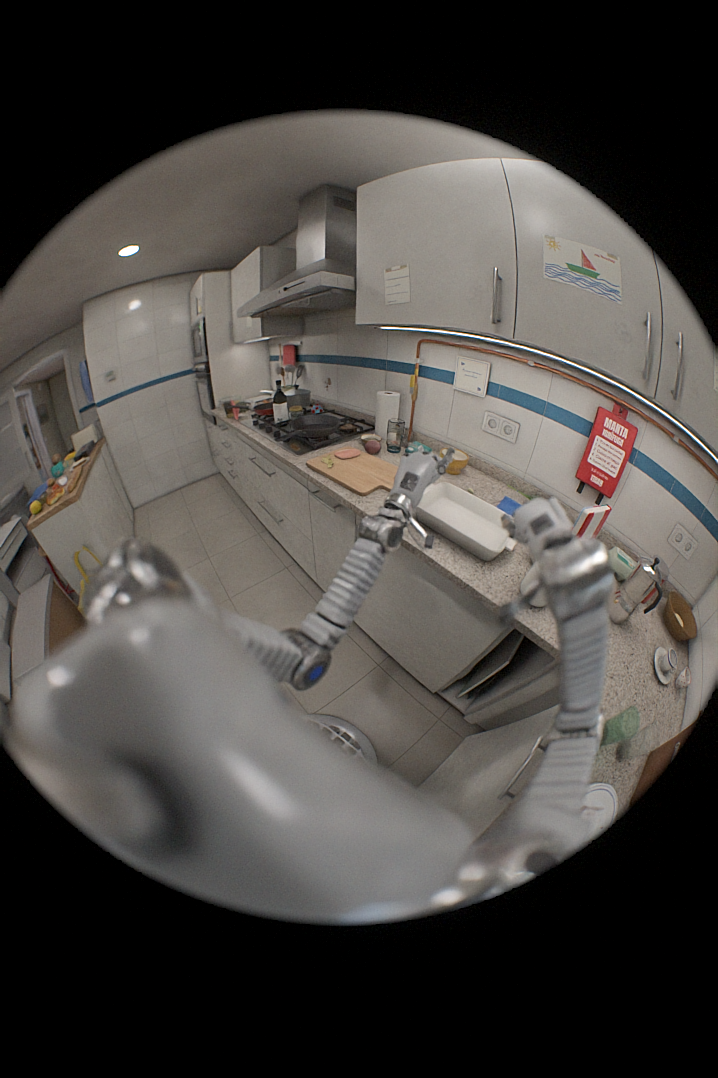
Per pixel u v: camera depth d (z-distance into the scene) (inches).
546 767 4.29
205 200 15.46
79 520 36.77
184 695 2.47
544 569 7.09
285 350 66.83
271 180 14.53
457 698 36.12
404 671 46.33
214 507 90.87
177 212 15.78
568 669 6.43
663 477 13.94
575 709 6.11
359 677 45.68
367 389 52.66
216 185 11.61
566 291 10.06
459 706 34.79
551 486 30.67
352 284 27.20
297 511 50.67
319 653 15.19
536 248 9.00
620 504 21.41
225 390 74.76
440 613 29.00
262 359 76.86
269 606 59.08
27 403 59.08
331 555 46.51
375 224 18.57
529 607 19.07
